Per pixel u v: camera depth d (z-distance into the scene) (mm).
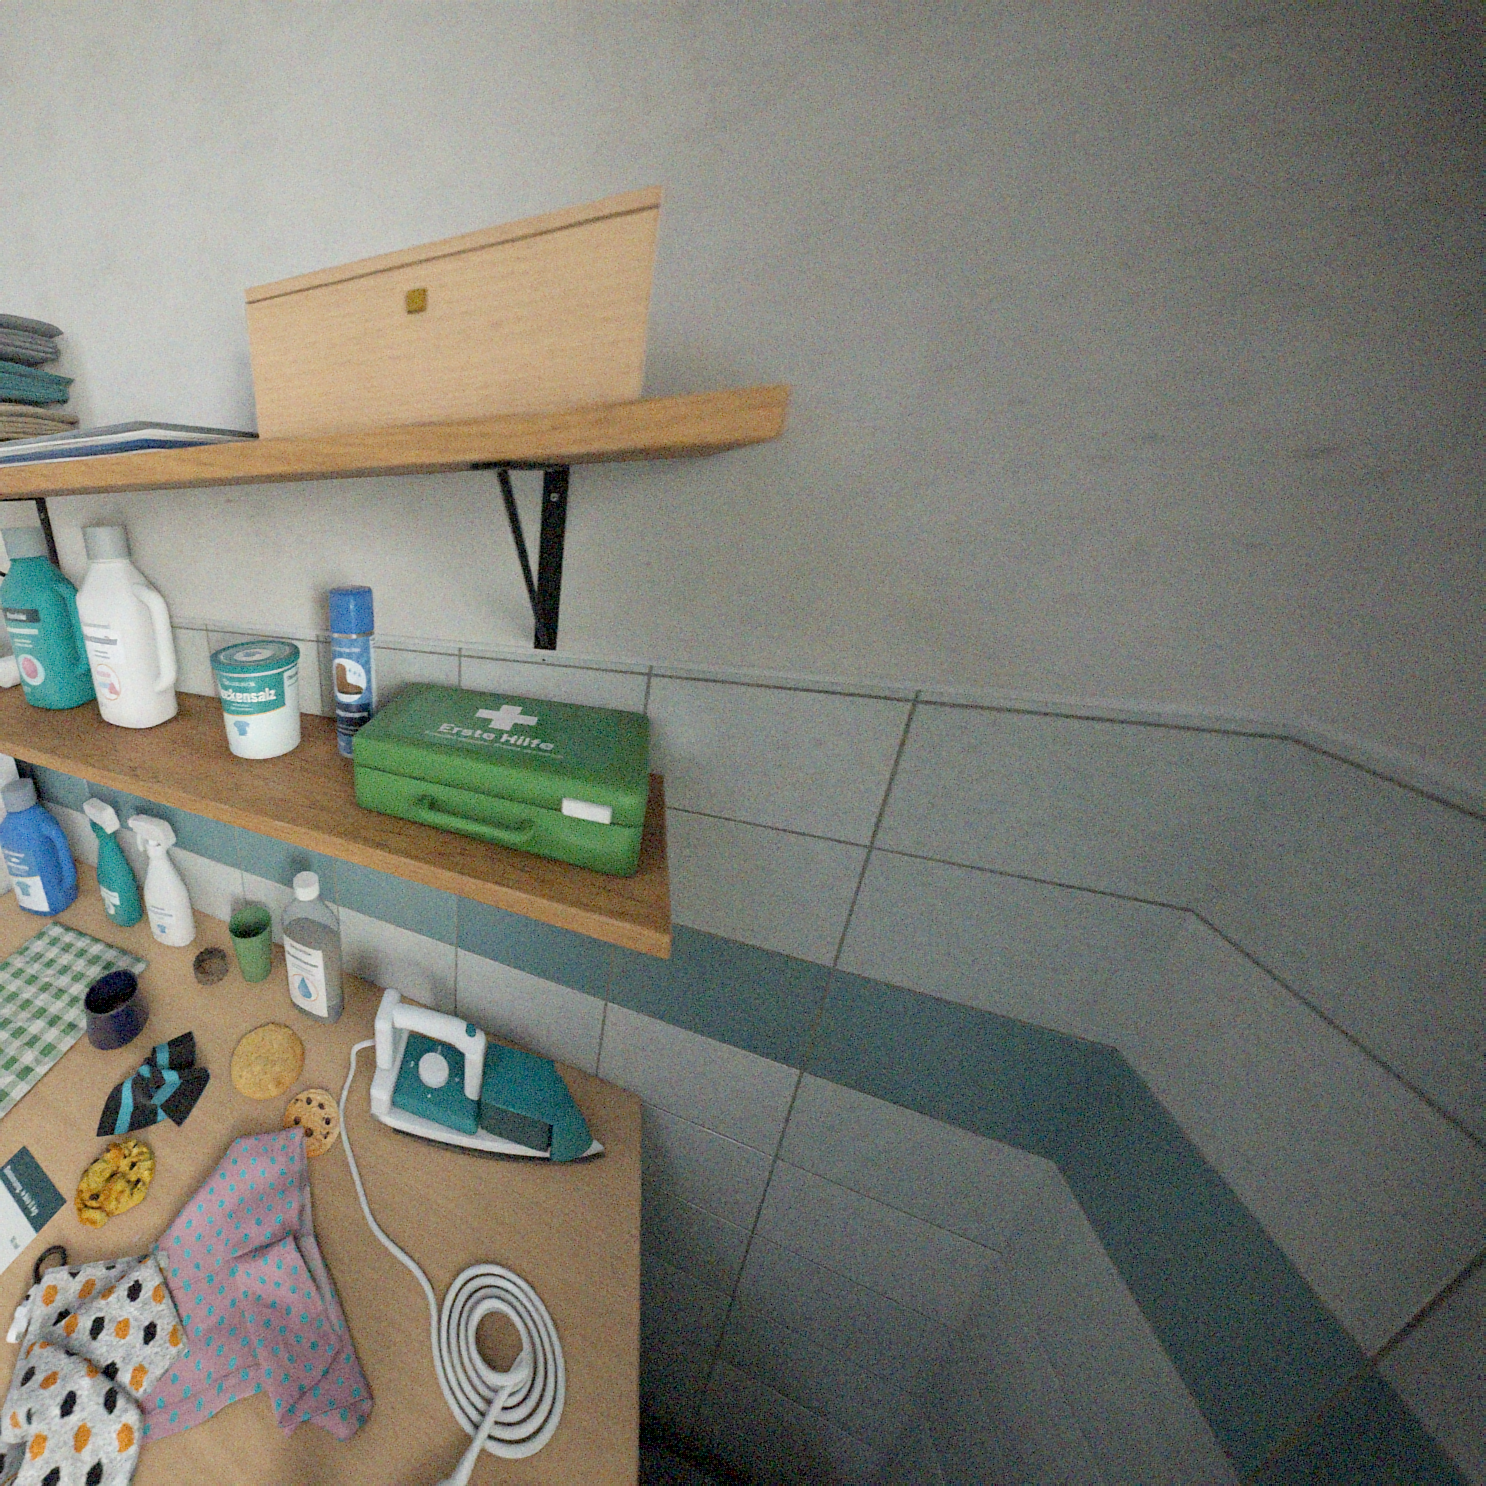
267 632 761
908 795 475
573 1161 633
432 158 501
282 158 563
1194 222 328
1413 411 313
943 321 386
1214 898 400
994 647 425
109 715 755
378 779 507
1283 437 336
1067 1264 482
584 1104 696
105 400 778
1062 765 423
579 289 293
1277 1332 338
